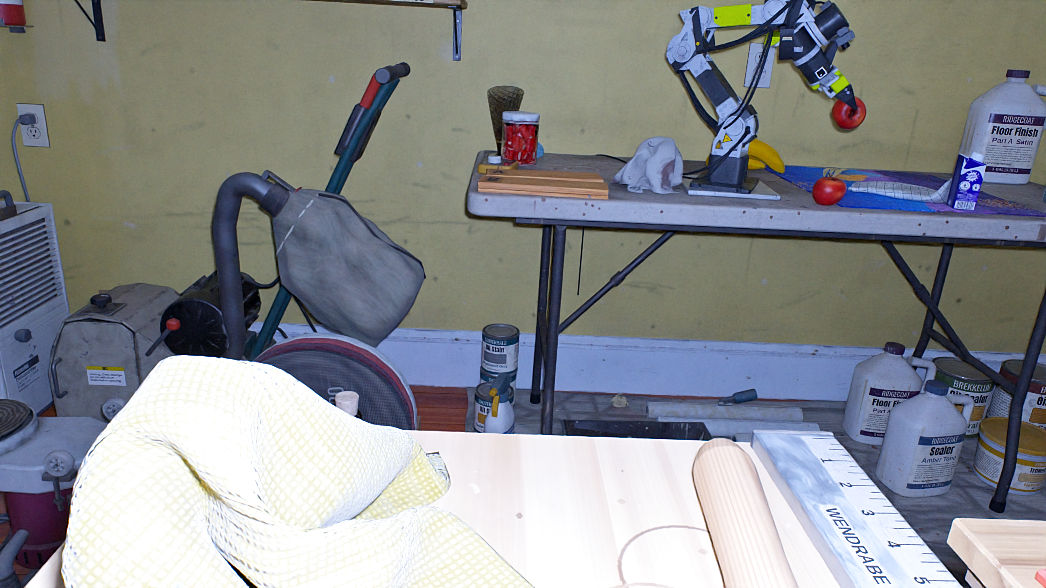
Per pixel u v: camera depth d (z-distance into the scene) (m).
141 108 1.970
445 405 2.129
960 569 1.557
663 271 2.155
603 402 2.194
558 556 0.349
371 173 2.041
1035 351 1.662
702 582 0.337
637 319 2.204
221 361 0.275
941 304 2.209
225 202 1.582
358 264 1.556
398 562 0.277
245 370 0.276
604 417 2.108
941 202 1.567
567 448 0.441
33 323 1.850
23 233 1.820
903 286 2.187
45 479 1.286
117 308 1.777
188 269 2.123
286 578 0.248
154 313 1.838
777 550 0.316
